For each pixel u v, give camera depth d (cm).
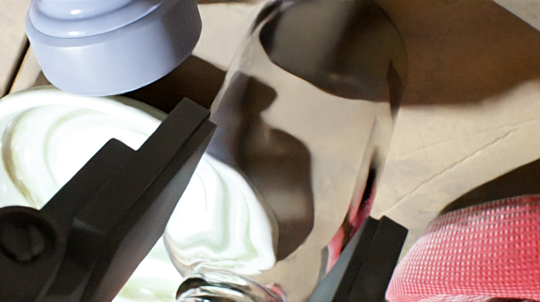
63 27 18.6
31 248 11.6
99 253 12.2
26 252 11.6
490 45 19.1
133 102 21.8
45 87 22.5
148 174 13.0
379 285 12.8
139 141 24.5
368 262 13.1
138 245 14.0
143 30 18.4
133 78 19.0
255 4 20.8
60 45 18.6
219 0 21.1
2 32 24.7
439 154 21.9
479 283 19.9
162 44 18.8
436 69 20.1
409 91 20.9
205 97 23.6
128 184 12.7
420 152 22.1
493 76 19.6
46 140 25.9
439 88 20.5
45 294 11.7
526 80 19.3
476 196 22.4
